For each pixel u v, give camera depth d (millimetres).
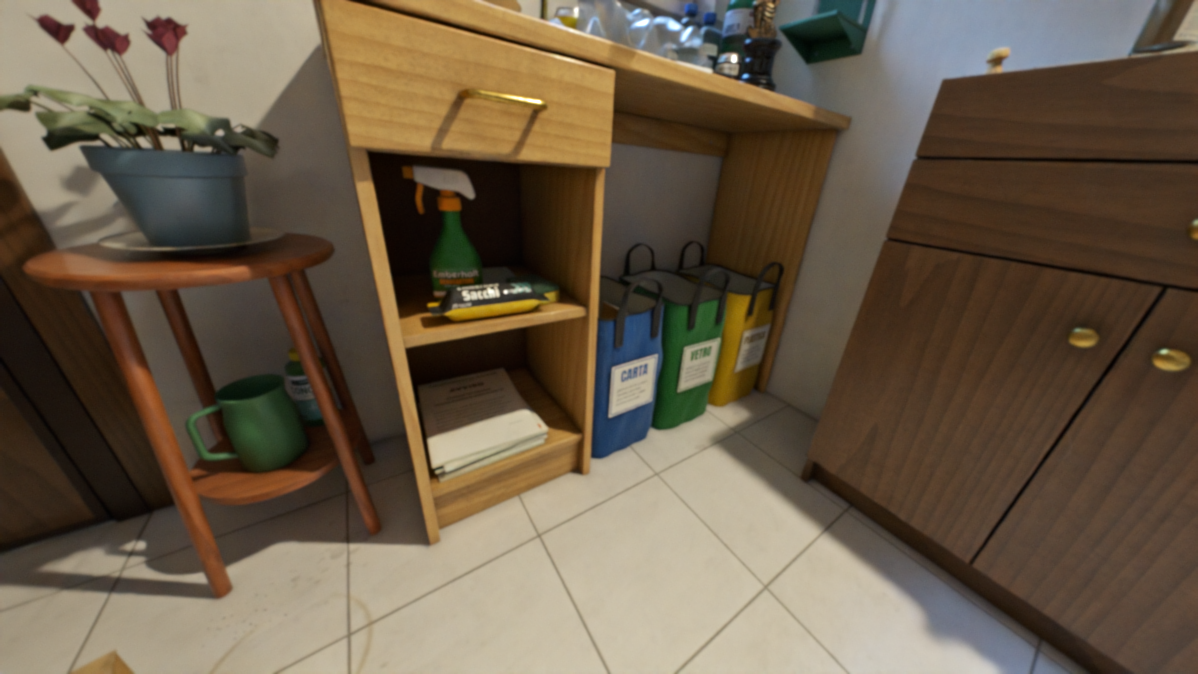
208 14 527
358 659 510
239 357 688
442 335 546
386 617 559
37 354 542
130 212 430
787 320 1137
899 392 661
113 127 376
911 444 660
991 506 583
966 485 605
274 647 516
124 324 424
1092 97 439
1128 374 452
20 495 586
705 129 1085
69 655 492
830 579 663
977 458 587
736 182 1165
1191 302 409
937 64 757
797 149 991
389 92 390
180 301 553
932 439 632
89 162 398
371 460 828
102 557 608
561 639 549
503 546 675
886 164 859
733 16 903
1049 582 543
